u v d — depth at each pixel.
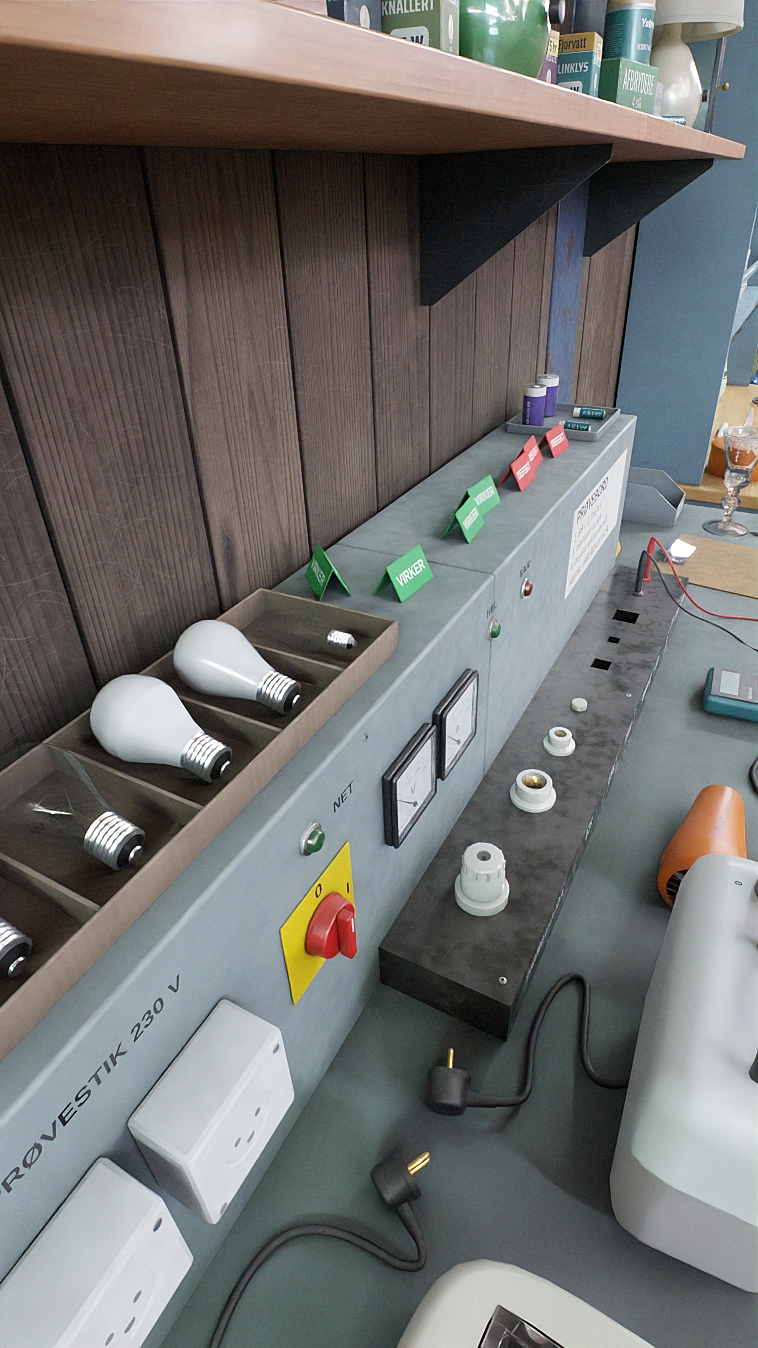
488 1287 0.352
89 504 0.506
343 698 0.534
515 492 0.891
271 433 0.667
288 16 0.236
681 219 1.616
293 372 0.677
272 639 0.614
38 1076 0.315
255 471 0.660
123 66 0.198
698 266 1.647
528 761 0.876
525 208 0.740
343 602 0.670
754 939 0.473
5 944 0.338
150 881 0.385
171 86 0.237
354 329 0.744
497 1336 0.335
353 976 0.630
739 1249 0.440
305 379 0.691
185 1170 0.363
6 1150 0.304
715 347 1.713
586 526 1.021
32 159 0.409
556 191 0.719
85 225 0.449
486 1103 0.585
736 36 1.413
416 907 0.705
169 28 0.198
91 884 0.401
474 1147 0.576
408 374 0.870
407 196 0.770
